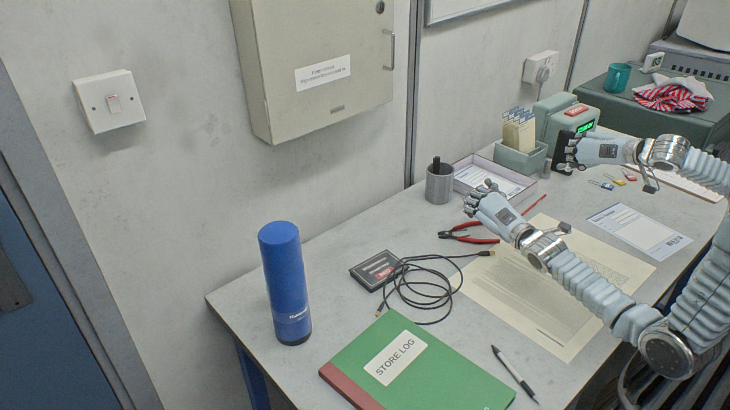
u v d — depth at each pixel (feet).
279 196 3.774
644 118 5.760
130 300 3.274
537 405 2.795
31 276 2.744
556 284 3.602
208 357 4.011
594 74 6.751
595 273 3.070
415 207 4.476
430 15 3.962
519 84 5.502
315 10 2.933
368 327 3.226
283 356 3.118
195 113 3.009
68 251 2.790
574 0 5.520
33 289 2.783
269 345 3.194
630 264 3.767
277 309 2.990
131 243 3.097
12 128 2.352
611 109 6.014
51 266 2.794
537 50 5.447
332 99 3.327
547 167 4.770
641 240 4.005
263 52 2.817
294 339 3.141
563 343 3.154
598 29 6.238
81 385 3.274
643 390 3.290
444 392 2.811
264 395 4.247
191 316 3.696
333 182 4.120
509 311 3.392
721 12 6.669
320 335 3.253
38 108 2.439
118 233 3.009
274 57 2.881
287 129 3.176
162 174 3.036
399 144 4.503
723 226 2.140
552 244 3.277
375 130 4.196
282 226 2.815
